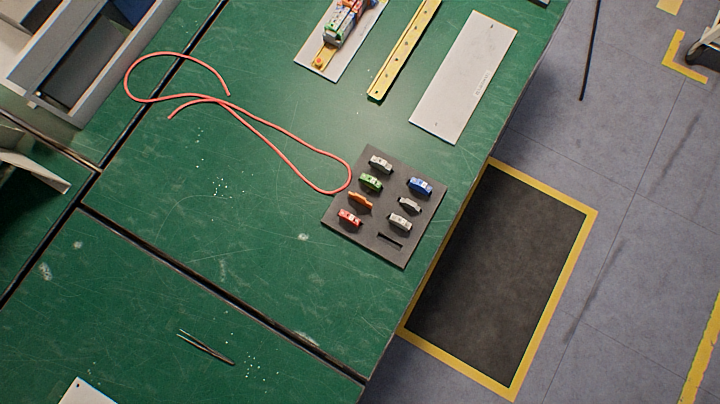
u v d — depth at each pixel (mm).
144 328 797
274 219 841
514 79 905
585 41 1792
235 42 933
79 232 840
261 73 915
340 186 855
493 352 1506
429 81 906
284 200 850
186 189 857
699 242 1594
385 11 946
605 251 1590
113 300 809
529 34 929
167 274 819
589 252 1590
